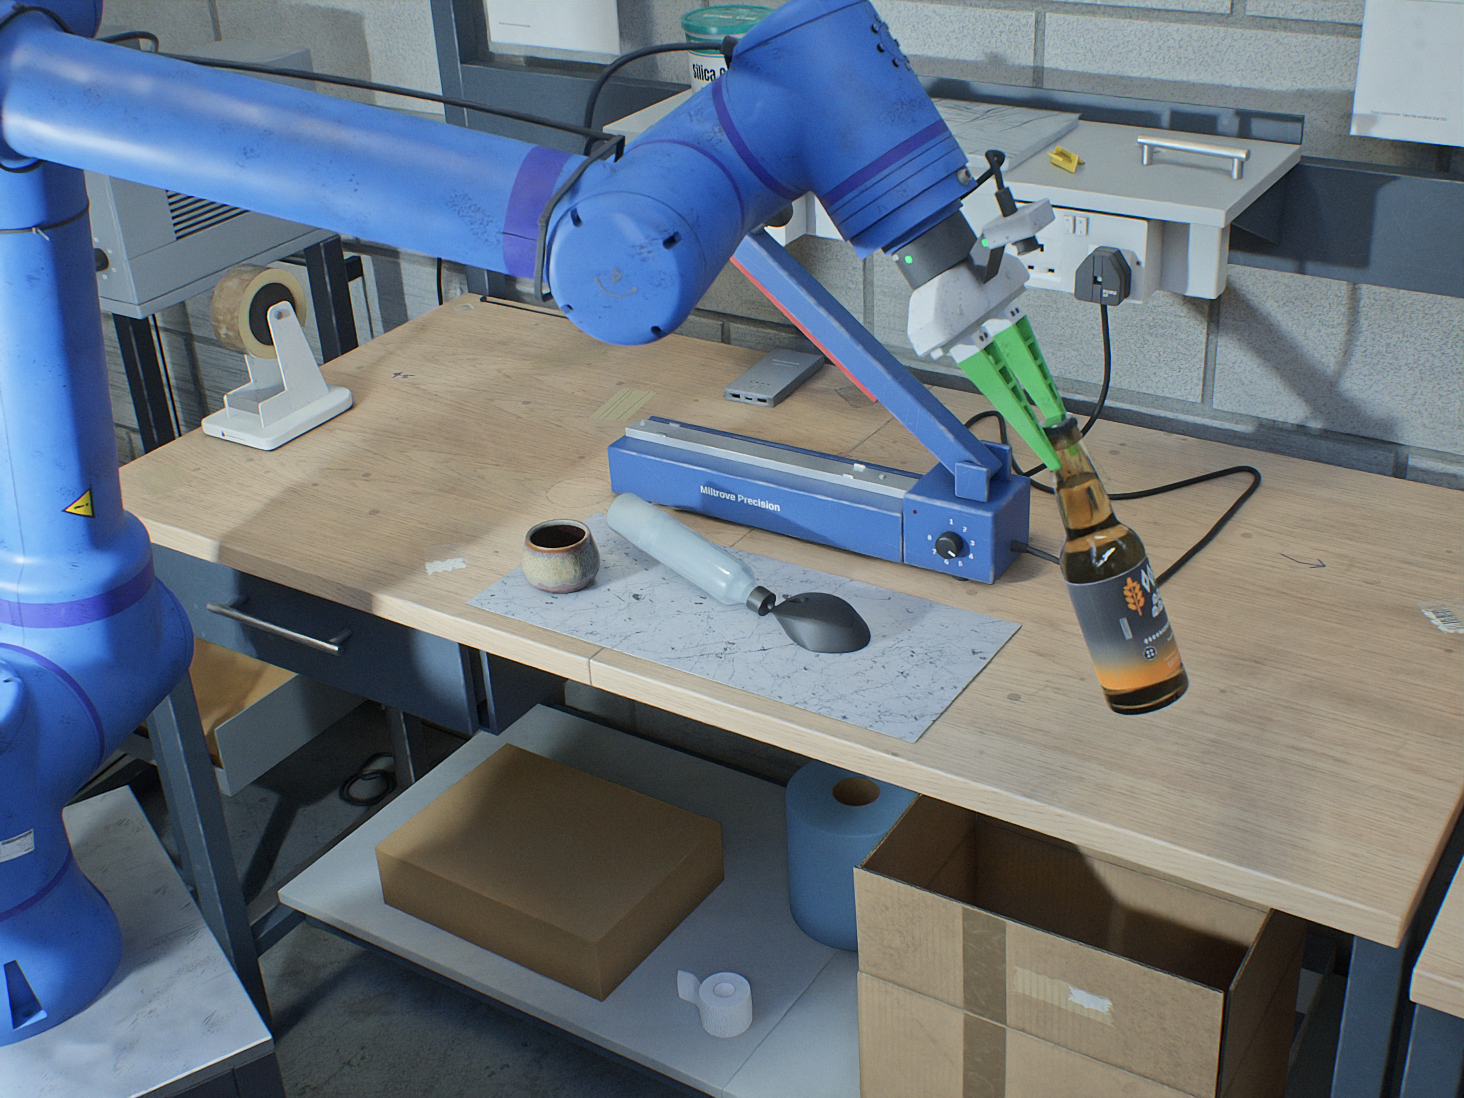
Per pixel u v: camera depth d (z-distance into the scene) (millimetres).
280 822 2971
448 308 2512
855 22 1170
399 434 2149
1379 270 1838
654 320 1112
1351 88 1843
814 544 1858
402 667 1921
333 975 2637
